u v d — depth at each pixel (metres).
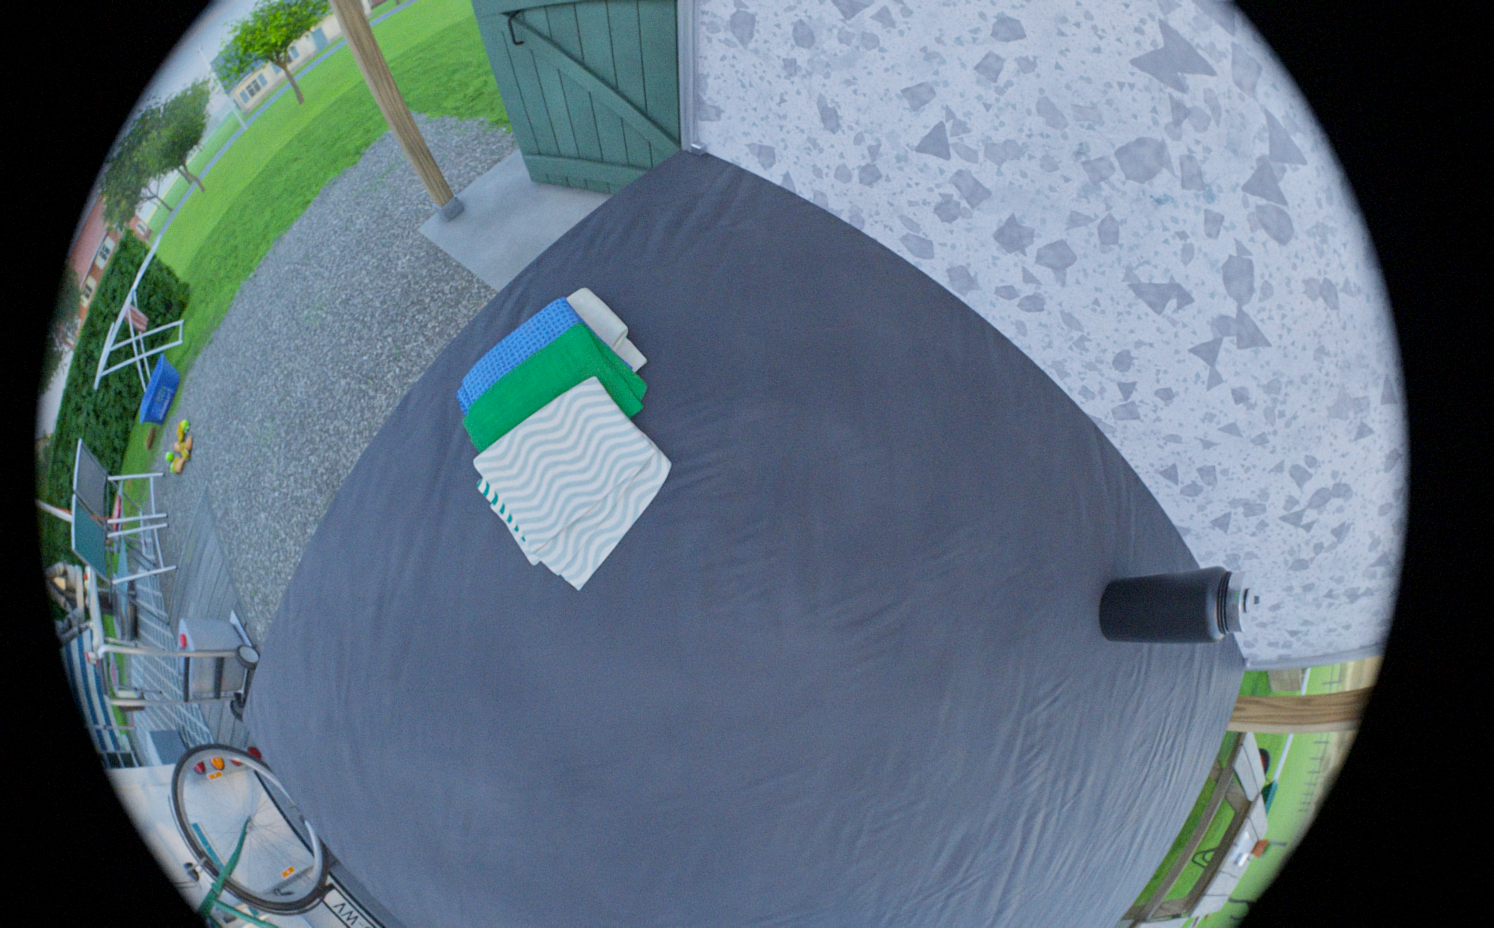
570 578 0.391
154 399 1.028
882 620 0.394
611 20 0.767
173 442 1.169
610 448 0.419
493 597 0.383
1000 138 0.286
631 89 1.031
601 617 0.385
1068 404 0.476
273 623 0.340
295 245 1.586
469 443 0.425
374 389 1.321
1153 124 0.141
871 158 0.418
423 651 0.361
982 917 0.272
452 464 0.418
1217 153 0.097
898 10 0.224
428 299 1.437
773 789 0.344
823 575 0.405
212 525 1.089
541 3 0.681
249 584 1.050
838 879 0.309
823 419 0.448
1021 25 0.161
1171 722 0.340
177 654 0.480
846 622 0.393
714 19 0.335
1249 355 0.189
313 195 1.739
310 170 1.873
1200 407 0.293
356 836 0.267
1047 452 0.453
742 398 0.451
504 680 0.361
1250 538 0.283
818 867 0.315
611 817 0.327
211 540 1.066
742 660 0.380
